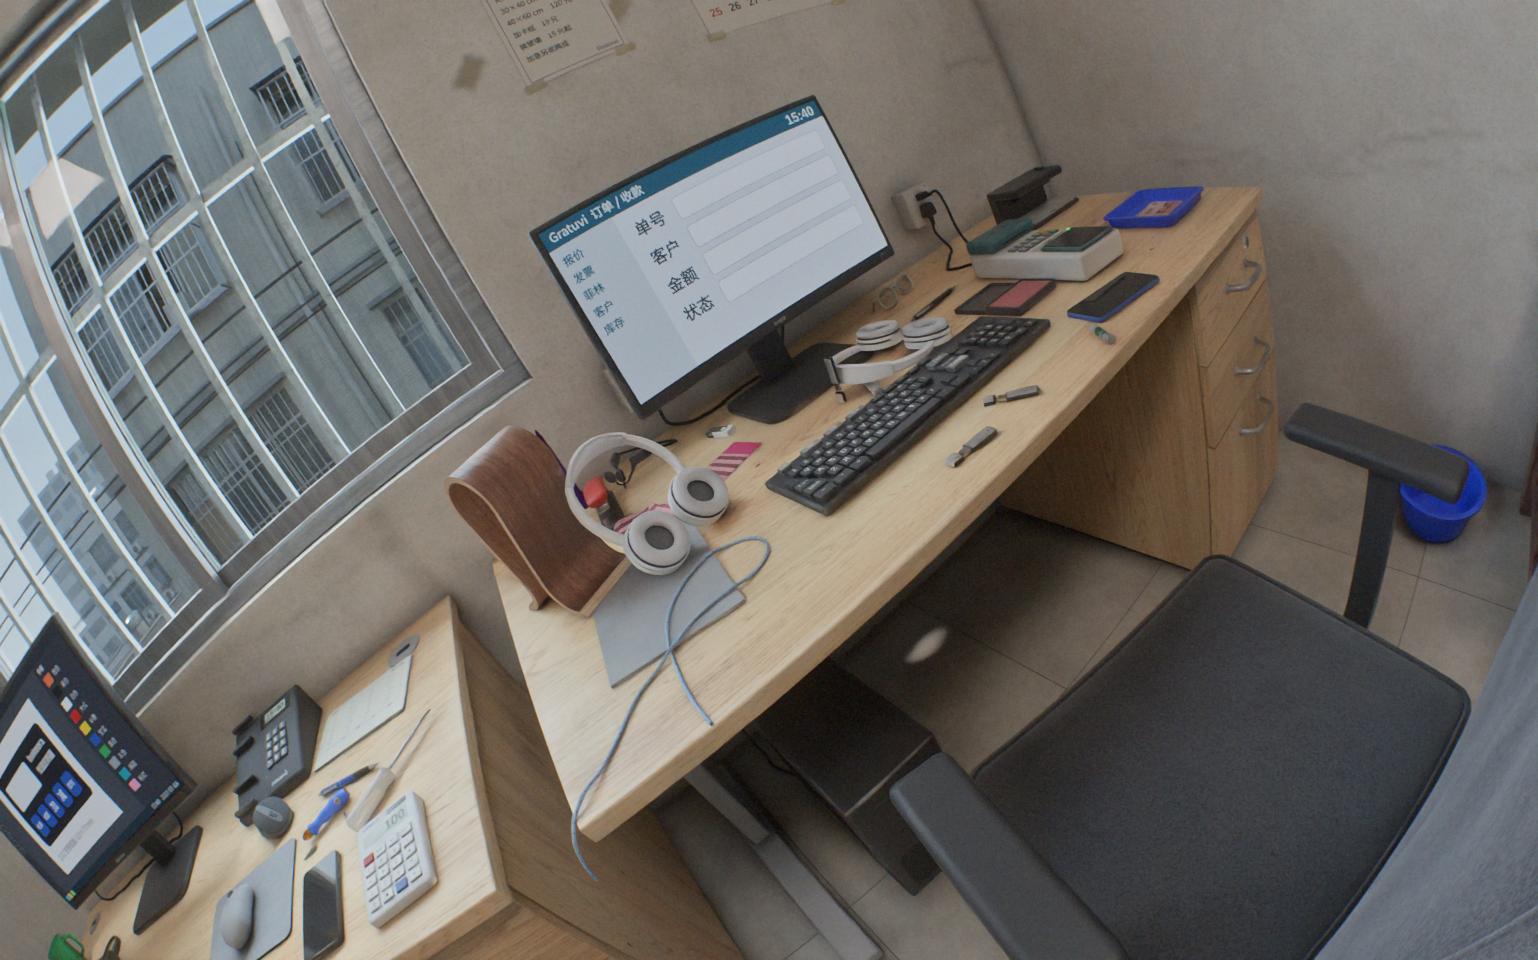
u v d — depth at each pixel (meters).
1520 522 0.660
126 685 0.738
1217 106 0.992
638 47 0.962
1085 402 0.663
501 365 1.039
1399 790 0.328
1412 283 0.804
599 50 0.930
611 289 0.847
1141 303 0.746
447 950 0.437
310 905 0.465
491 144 0.891
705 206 0.887
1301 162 0.900
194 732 0.790
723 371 1.201
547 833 0.668
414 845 0.489
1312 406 0.514
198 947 0.448
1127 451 1.147
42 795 0.438
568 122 0.944
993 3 1.260
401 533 0.963
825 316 1.285
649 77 0.989
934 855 0.386
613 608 0.724
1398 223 0.766
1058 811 0.538
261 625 0.851
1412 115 0.599
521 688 1.087
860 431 0.775
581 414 1.083
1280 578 1.033
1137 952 0.385
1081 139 1.360
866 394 0.899
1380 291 0.890
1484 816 0.107
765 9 1.052
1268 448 1.142
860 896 0.976
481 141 0.882
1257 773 0.444
